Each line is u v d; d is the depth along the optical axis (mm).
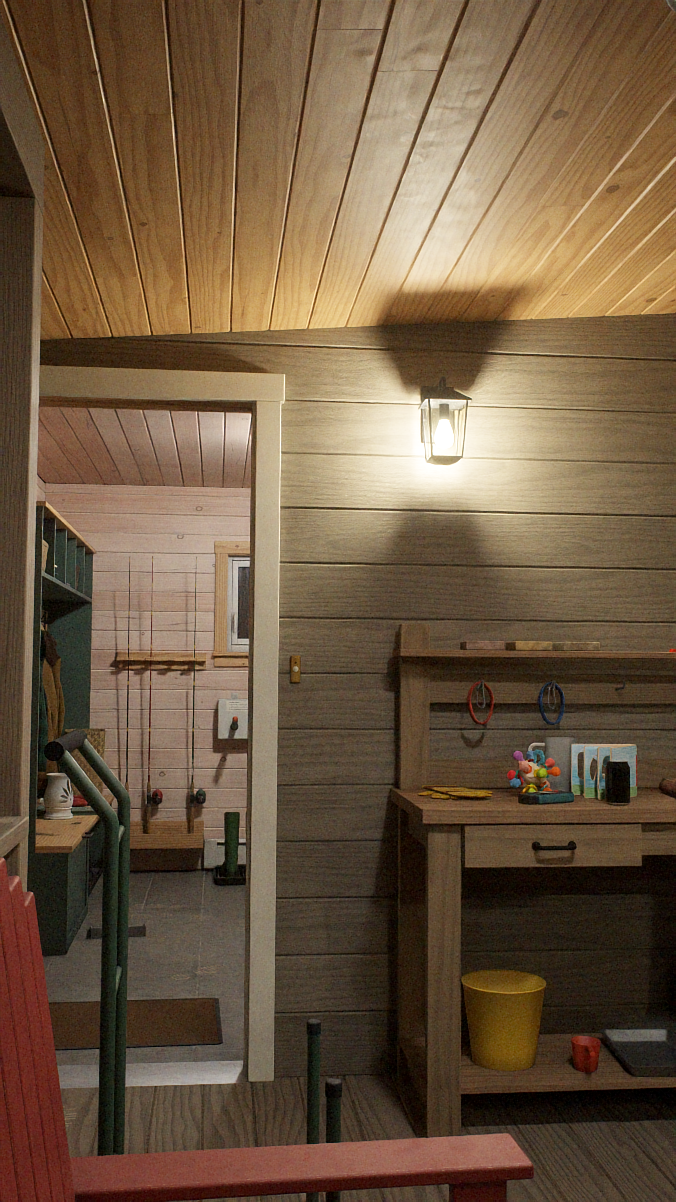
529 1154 2848
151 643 6779
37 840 4966
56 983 4362
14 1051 1036
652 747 3554
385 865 3445
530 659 3530
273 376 3460
